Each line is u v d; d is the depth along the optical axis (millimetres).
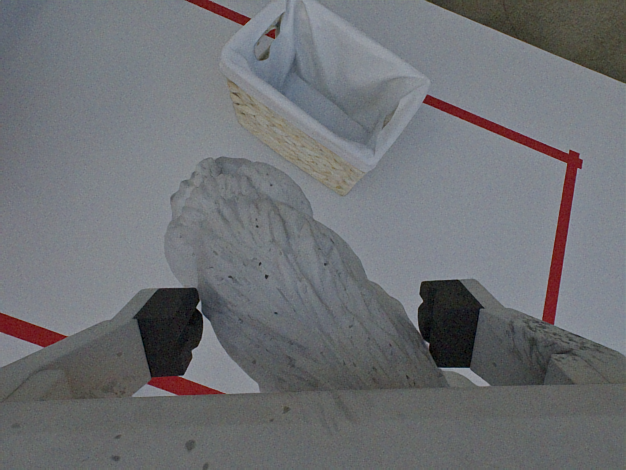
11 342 413
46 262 440
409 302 492
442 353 82
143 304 82
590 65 856
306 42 475
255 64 446
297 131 424
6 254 436
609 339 520
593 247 557
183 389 424
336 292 84
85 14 538
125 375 76
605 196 586
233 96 453
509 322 71
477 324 78
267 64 451
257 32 413
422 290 93
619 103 643
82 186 470
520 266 530
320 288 85
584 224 566
